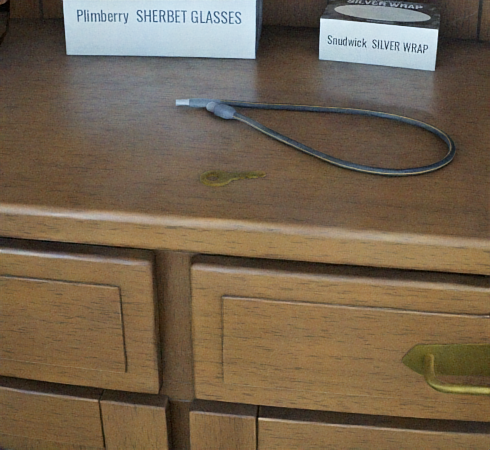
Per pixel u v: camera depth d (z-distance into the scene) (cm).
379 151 76.2
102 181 71.4
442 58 96.1
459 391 67.5
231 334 72.1
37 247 71.8
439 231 65.2
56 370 77.1
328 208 67.9
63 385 79.8
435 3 100.5
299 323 70.7
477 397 72.1
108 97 85.9
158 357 75.4
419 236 64.8
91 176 72.1
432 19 93.2
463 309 68.4
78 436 80.7
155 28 93.9
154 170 73.0
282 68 92.5
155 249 71.9
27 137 78.4
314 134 79.0
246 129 79.7
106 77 90.4
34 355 76.2
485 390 67.2
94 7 93.2
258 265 69.8
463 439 74.9
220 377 74.9
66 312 73.4
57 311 73.5
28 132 79.3
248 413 77.1
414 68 93.0
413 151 76.3
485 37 101.6
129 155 75.3
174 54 95.2
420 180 71.9
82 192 69.9
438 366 70.9
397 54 92.6
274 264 69.9
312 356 72.1
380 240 65.1
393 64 93.3
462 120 82.1
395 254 65.5
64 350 75.4
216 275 69.9
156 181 71.4
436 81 90.2
